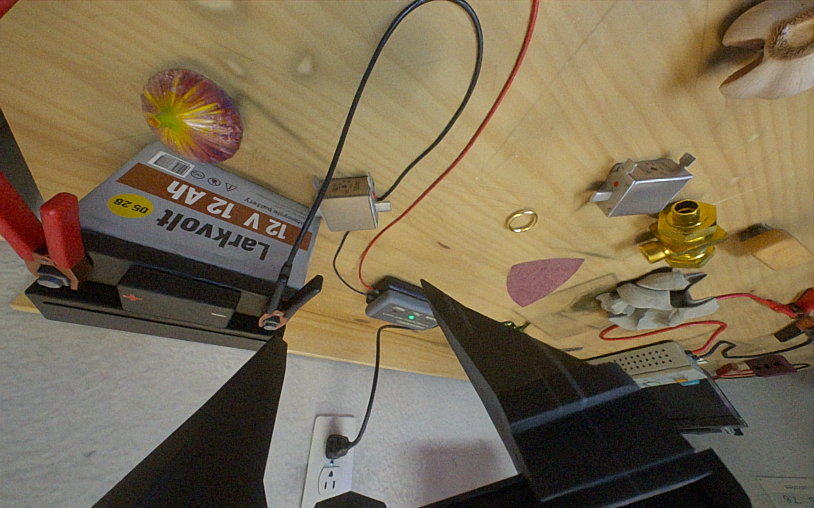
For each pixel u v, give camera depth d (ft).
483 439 1.889
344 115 0.642
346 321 1.629
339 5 0.484
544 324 1.786
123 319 0.568
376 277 1.241
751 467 4.370
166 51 0.531
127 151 0.700
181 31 0.507
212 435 0.283
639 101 0.637
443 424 1.747
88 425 0.877
